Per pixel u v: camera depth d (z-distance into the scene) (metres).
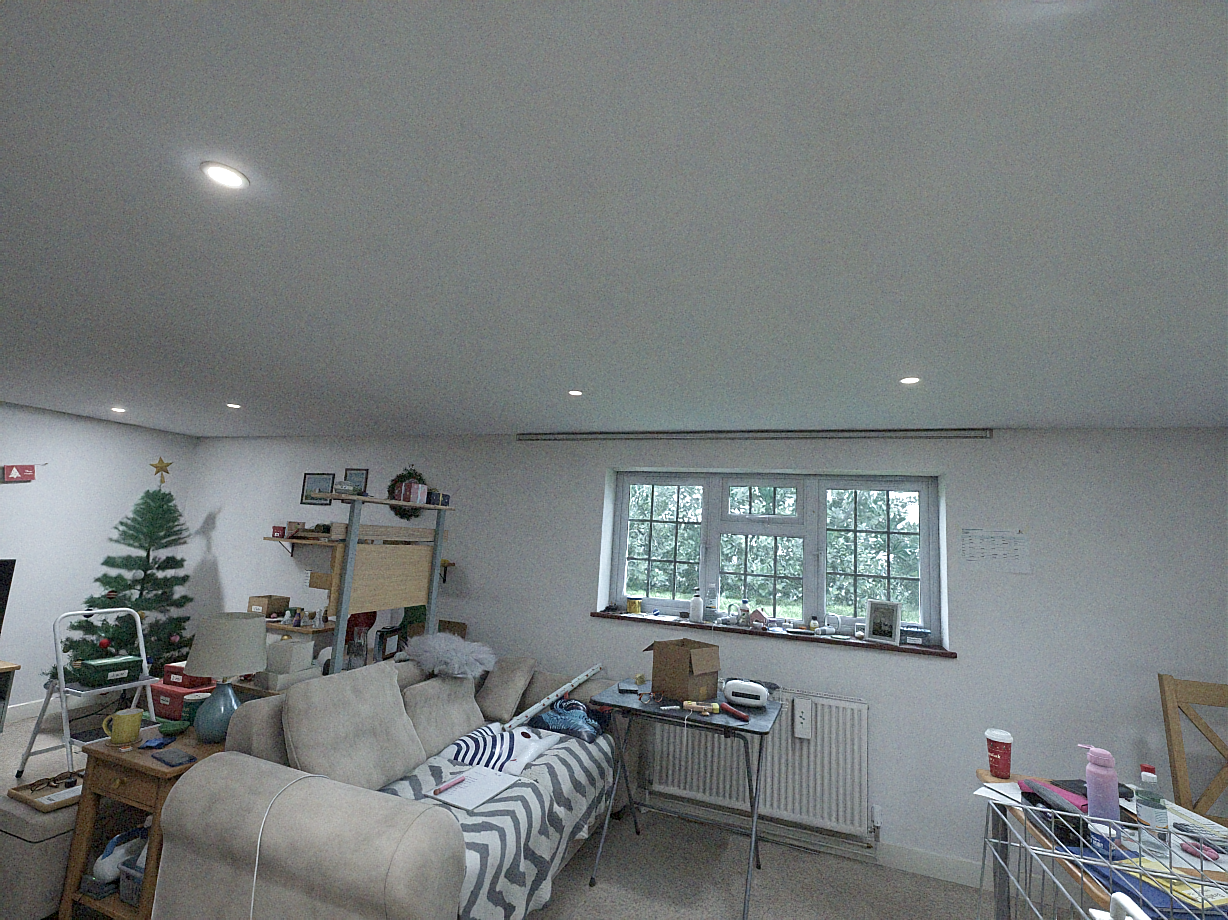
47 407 3.814
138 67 0.839
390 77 0.828
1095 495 2.586
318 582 2.440
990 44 0.716
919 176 0.972
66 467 3.987
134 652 3.684
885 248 1.205
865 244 1.195
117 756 1.870
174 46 0.797
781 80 0.791
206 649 2.001
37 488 3.841
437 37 0.756
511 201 1.119
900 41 0.720
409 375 2.447
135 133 0.986
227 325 1.950
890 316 1.544
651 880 2.406
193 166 1.070
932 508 2.974
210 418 3.850
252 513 4.444
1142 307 1.401
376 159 1.016
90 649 3.600
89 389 3.149
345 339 2.021
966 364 1.883
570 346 1.948
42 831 1.899
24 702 3.787
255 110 0.913
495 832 1.849
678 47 0.749
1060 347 1.688
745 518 3.314
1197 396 2.068
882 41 0.722
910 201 1.041
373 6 0.717
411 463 3.976
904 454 2.889
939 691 2.677
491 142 0.953
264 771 1.722
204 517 4.628
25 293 1.769
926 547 2.967
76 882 1.886
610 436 3.439
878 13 0.685
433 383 2.557
